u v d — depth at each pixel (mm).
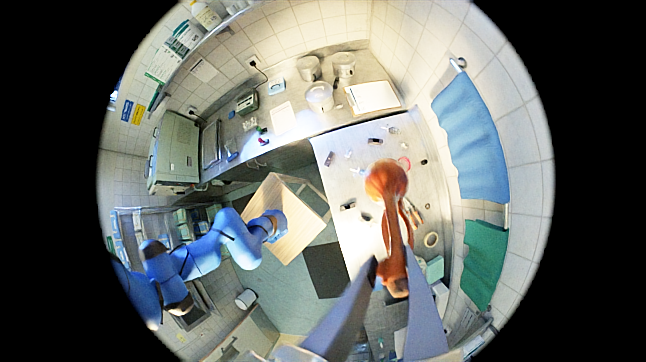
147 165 486
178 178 658
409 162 655
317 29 541
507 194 143
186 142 765
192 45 218
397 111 701
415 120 649
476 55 111
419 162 656
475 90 171
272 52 638
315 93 636
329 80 763
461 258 430
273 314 1644
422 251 619
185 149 752
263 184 787
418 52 363
